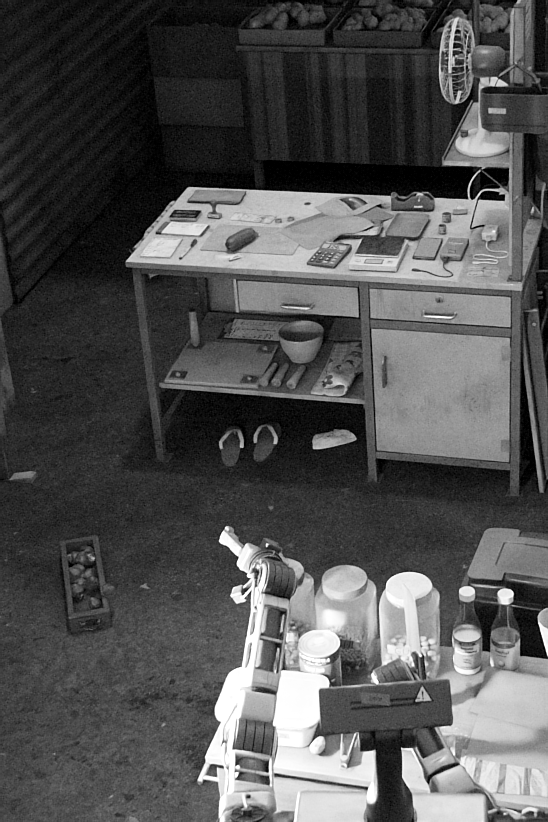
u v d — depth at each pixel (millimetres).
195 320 5540
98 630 4730
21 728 4370
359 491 5291
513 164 4608
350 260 4961
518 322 4861
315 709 3140
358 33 7096
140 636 4691
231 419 5767
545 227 5156
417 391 5097
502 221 5198
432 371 5042
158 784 4140
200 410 5840
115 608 4819
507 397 5015
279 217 5357
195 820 4017
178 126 7826
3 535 5210
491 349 4940
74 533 5191
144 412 5856
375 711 2196
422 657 3160
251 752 2672
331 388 5275
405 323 4975
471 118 4958
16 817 4071
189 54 7564
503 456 5135
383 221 5266
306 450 5542
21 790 4156
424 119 7198
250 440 5628
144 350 5309
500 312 4863
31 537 5188
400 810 2271
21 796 4137
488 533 4173
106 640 4685
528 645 4079
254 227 5290
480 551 4105
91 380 6102
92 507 5320
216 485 5385
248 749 2683
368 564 4926
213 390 5359
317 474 5401
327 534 5084
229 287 5814
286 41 7212
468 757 3097
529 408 5047
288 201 5474
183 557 5029
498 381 4993
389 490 5283
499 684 3255
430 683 2202
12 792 4152
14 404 5968
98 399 5967
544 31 4869
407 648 3256
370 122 7279
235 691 3206
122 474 5489
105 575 4973
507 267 4891
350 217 5283
